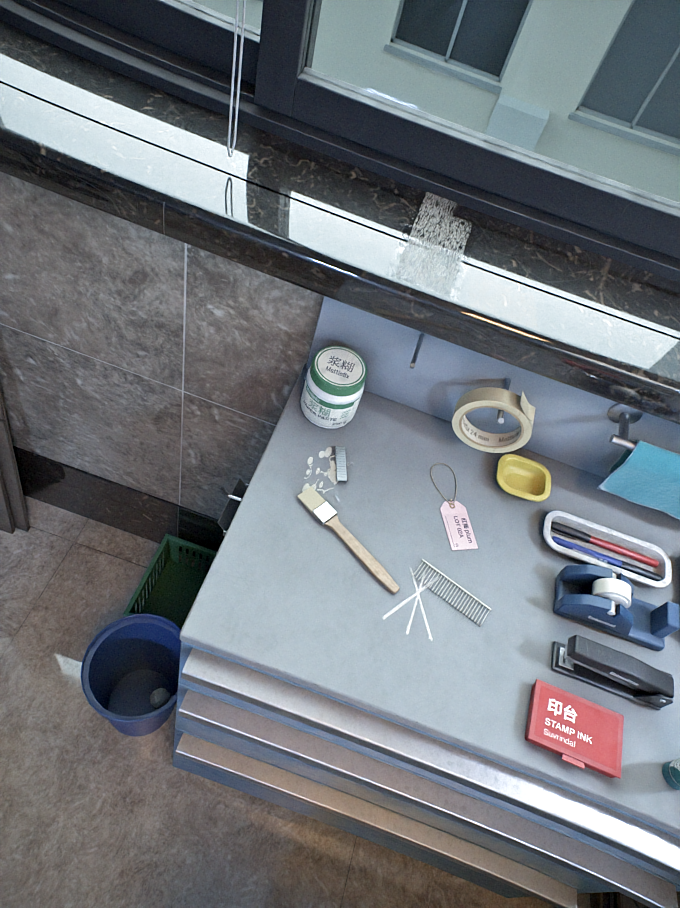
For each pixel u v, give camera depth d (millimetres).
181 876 1305
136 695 1452
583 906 1307
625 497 907
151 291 997
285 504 861
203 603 770
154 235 914
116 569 1595
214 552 1537
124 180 787
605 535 921
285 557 820
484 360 883
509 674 797
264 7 791
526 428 872
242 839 1354
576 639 783
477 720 760
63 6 914
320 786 1096
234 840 1350
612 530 920
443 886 1382
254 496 858
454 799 892
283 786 1086
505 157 838
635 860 879
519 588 863
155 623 1311
